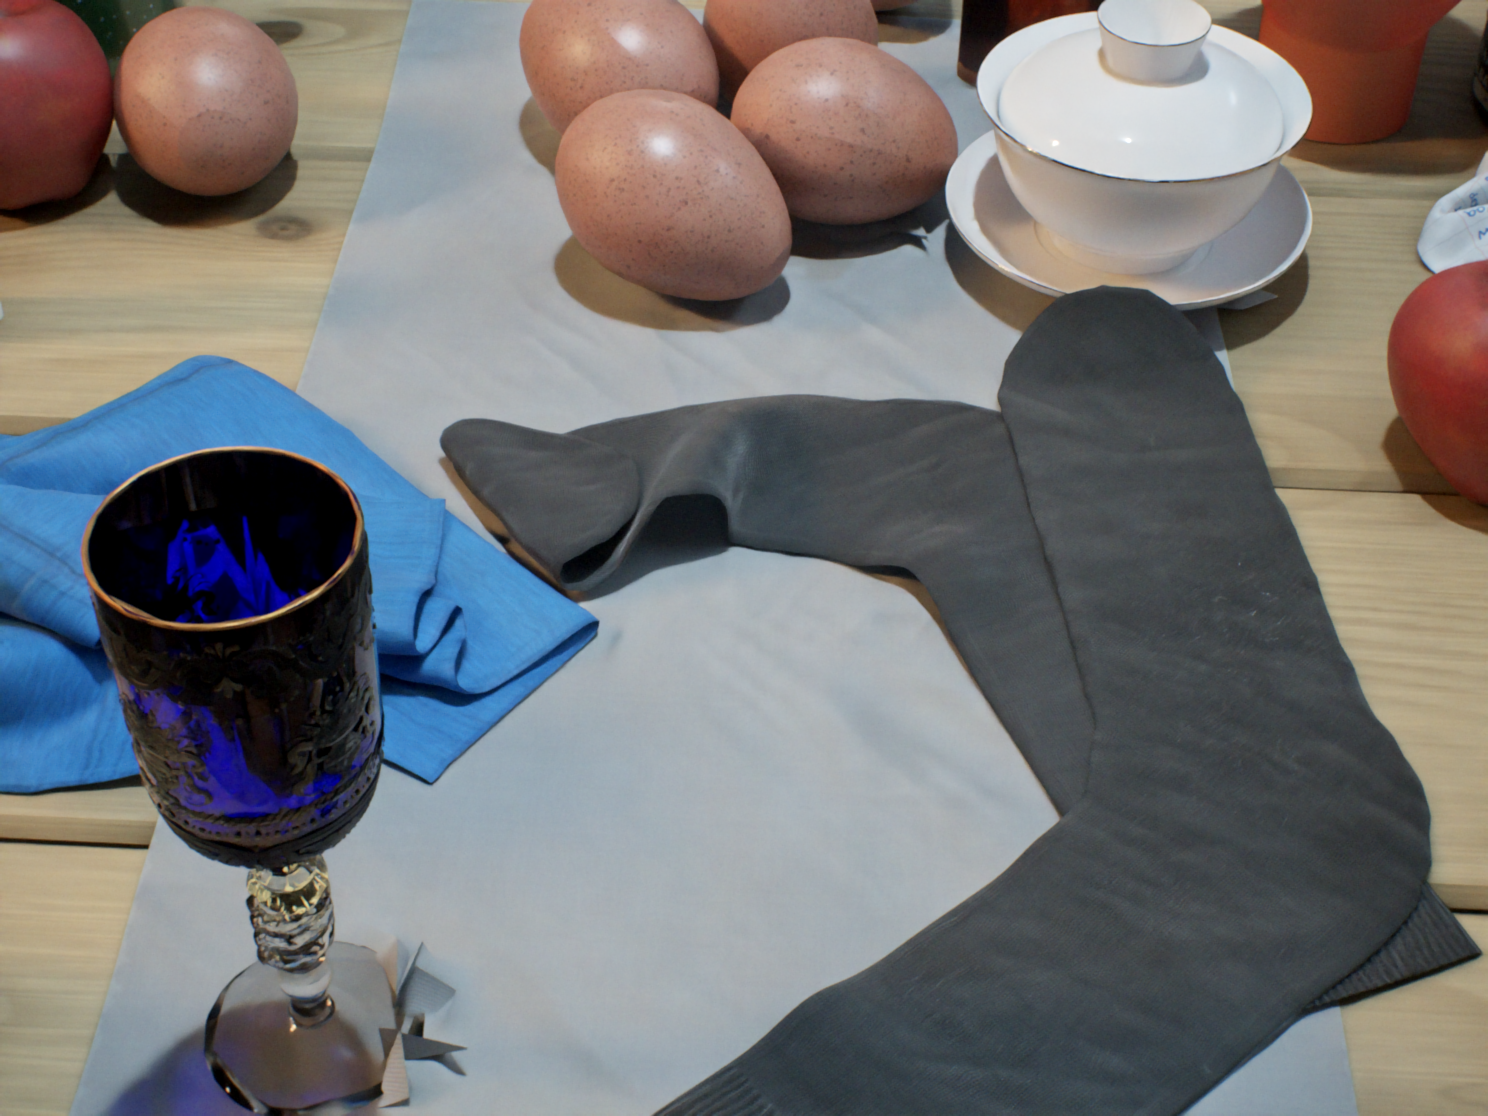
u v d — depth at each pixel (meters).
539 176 0.773
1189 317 0.714
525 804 0.561
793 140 0.709
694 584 0.621
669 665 0.597
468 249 0.740
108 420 0.625
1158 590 0.613
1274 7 0.768
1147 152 0.671
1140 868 0.540
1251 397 0.686
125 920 0.534
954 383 0.688
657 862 0.547
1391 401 0.684
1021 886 0.539
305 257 0.738
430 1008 0.513
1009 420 0.669
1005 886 0.539
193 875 0.543
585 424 0.673
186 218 0.754
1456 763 0.574
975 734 0.579
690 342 0.703
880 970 0.520
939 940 0.526
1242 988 0.514
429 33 0.846
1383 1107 0.497
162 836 0.552
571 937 0.530
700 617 0.611
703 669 0.596
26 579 0.576
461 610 0.595
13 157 0.726
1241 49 0.726
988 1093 0.495
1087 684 0.586
